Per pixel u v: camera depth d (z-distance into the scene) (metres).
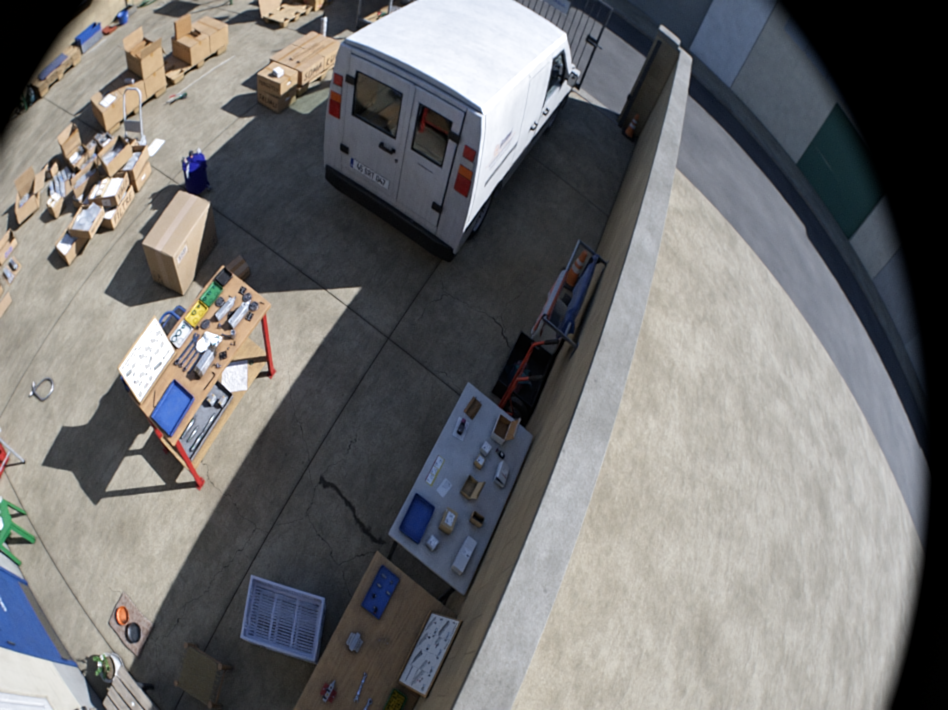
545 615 2.062
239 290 3.464
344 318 4.610
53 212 4.165
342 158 4.469
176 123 5.134
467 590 3.201
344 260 4.839
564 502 2.260
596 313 3.384
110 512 3.496
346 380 4.402
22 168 4.408
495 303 5.068
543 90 4.537
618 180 6.543
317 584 3.775
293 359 4.355
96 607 3.204
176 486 3.735
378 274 4.866
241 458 3.954
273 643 3.258
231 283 3.474
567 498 2.270
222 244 4.609
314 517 3.944
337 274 4.763
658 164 3.605
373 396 4.409
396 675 2.855
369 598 2.972
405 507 3.215
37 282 3.941
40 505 3.284
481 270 5.182
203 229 4.213
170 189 4.730
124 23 6.039
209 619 3.470
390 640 2.918
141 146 4.485
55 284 3.998
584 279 3.912
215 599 3.534
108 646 3.137
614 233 4.538
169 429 3.000
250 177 4.995
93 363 3.859
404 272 4.944
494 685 1.918
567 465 2.328
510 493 3.482
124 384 3.683
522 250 5.437
